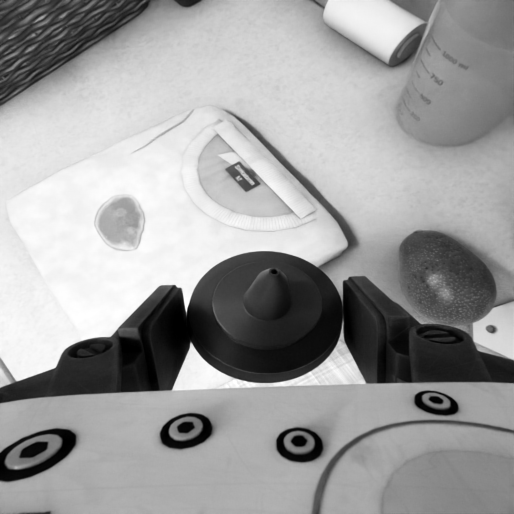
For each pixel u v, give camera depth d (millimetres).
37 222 352
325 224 323
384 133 369
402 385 50
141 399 50
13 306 366
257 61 409
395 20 343
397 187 353
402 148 363
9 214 360
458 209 341
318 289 113
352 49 399
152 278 325
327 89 390
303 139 378
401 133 367
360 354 104
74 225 348
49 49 414
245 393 50
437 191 348
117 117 411
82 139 409
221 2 437
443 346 72
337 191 359
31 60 413
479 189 344
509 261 324
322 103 386
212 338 105
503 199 339
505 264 324
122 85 422
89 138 408
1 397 70
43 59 422
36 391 72
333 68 396
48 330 356
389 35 348
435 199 346
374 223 347
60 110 423
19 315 363
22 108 430
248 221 328
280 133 383
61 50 439
